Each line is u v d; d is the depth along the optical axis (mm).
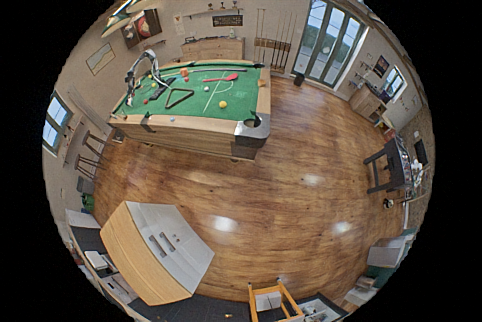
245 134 649
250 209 1230
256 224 1158
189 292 302
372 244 716
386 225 772
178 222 984
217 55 1768
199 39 1584
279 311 393
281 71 2104
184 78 998
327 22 776
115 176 1311
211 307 465
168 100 836
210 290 745
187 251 695
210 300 592
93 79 729
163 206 970
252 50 1892
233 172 1408
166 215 894
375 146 1618
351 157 1493
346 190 1266
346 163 1448
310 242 1018
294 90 2126
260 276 863
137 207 602
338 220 1095
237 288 780
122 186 1256
